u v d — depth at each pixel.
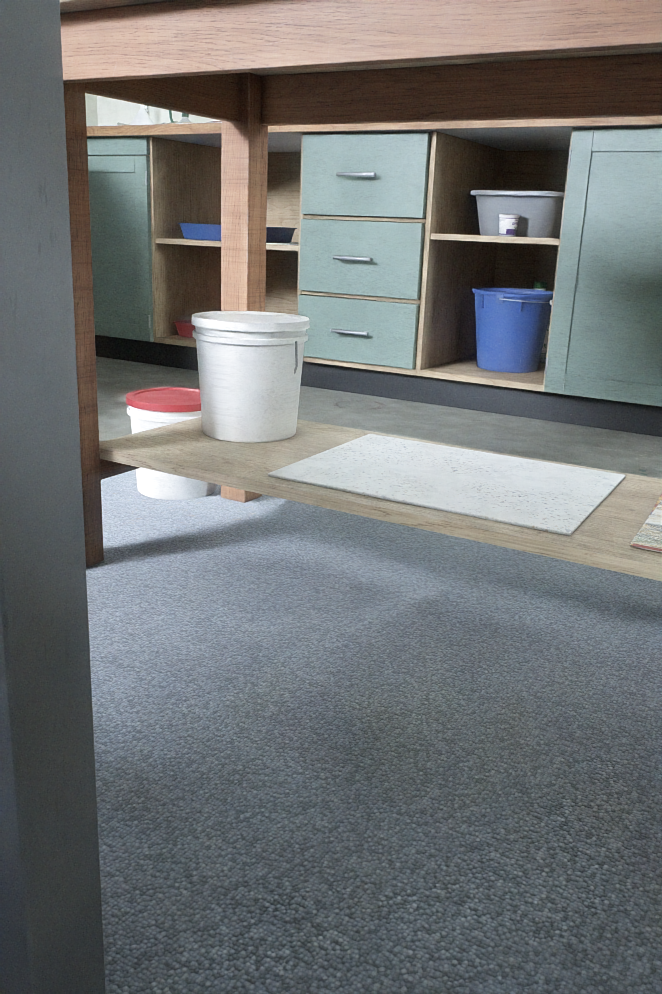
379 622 1.308
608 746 1.012
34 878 0.411
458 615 1.343
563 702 1.104
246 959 0.698
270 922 0.736
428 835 0.850
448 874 0.799
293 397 1.537
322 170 2.914
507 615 1.350
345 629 1.280
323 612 1.334
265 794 0.901
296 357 1.497
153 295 3.433
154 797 0.889
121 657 1.171
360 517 1.782
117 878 0.778
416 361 2.927
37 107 0.334
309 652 1.206
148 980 0.675
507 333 2.898
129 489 1.904
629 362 2.567
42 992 0.431
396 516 1.184
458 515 1.172
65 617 0.397
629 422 2.668
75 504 0.390
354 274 2.944
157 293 3.440
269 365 1.475
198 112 1.530
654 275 2.476
